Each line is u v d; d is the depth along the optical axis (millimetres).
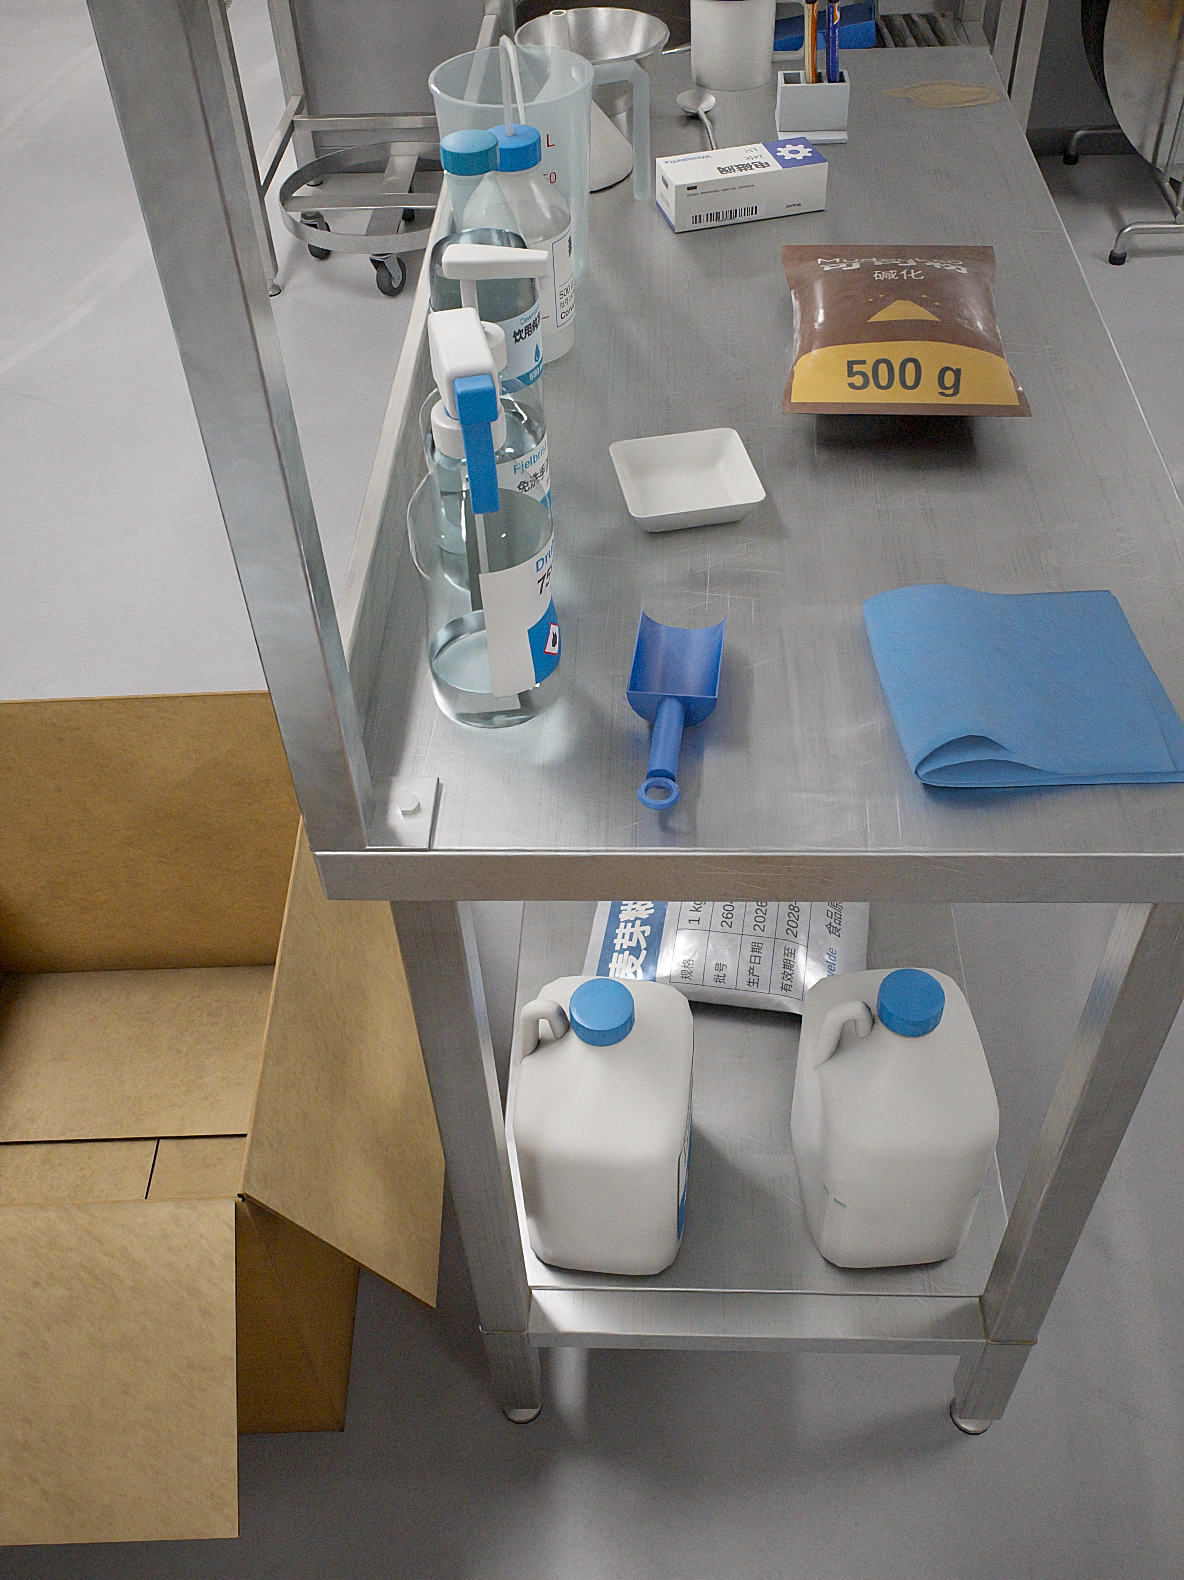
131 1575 1251
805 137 1208
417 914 797
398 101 3149
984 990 1642
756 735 769
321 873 735
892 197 1213
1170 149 2796
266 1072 1083
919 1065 1076
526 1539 1259
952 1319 1176
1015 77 2522
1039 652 792
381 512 839
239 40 3895
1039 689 774
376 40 3060
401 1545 1259
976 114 1326
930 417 976
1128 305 2710
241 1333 1166
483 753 768
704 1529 1258
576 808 737
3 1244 1014
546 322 1018
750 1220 1243
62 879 1577
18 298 2909
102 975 1692
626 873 726
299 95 3084
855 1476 1284
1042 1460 1287
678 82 1408
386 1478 1299
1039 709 762
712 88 1390
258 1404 1271
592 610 847
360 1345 1384
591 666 813
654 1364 1360
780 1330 1175
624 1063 1084
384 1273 1111
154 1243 1011
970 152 1269
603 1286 1207
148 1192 1507
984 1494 1269
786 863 716
